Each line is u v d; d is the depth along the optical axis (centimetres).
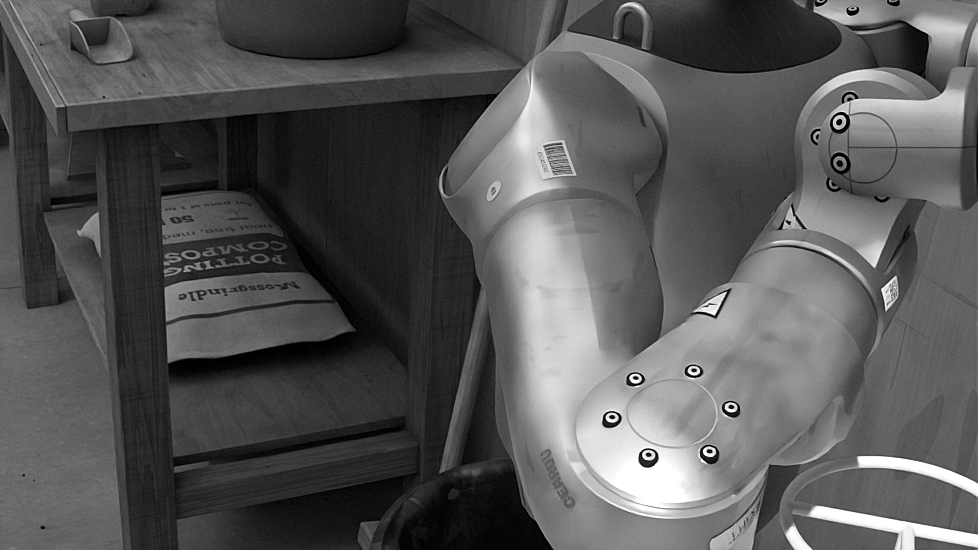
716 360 42.8
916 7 71.4
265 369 216.0
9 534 205.4
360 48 175.7
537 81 53.3
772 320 44.1
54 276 276.8
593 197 50.0
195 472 190.4
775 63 61.9
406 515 140.4
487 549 151.7
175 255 225.7
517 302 46.9
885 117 47.2
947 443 116.5
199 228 236.7
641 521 39.8
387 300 240.5
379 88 168.9
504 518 150.8
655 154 55.2
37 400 243.6
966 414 113.9
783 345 43.3
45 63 166.7
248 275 220.8
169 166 296.0
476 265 51.8
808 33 64.8
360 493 224.0
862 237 48.7
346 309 237.9
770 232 49.3
